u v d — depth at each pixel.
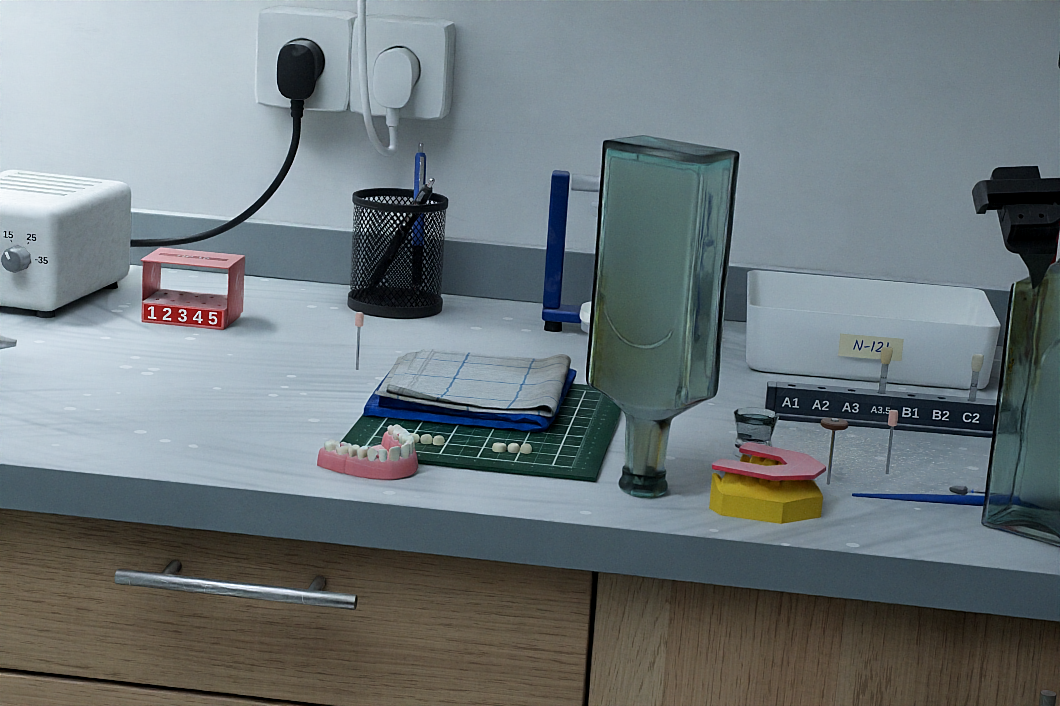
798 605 1.393
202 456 1.454
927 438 1.617
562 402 1.633
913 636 1.388
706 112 1.930
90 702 1.473
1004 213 1.295
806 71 1.910
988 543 1.385
